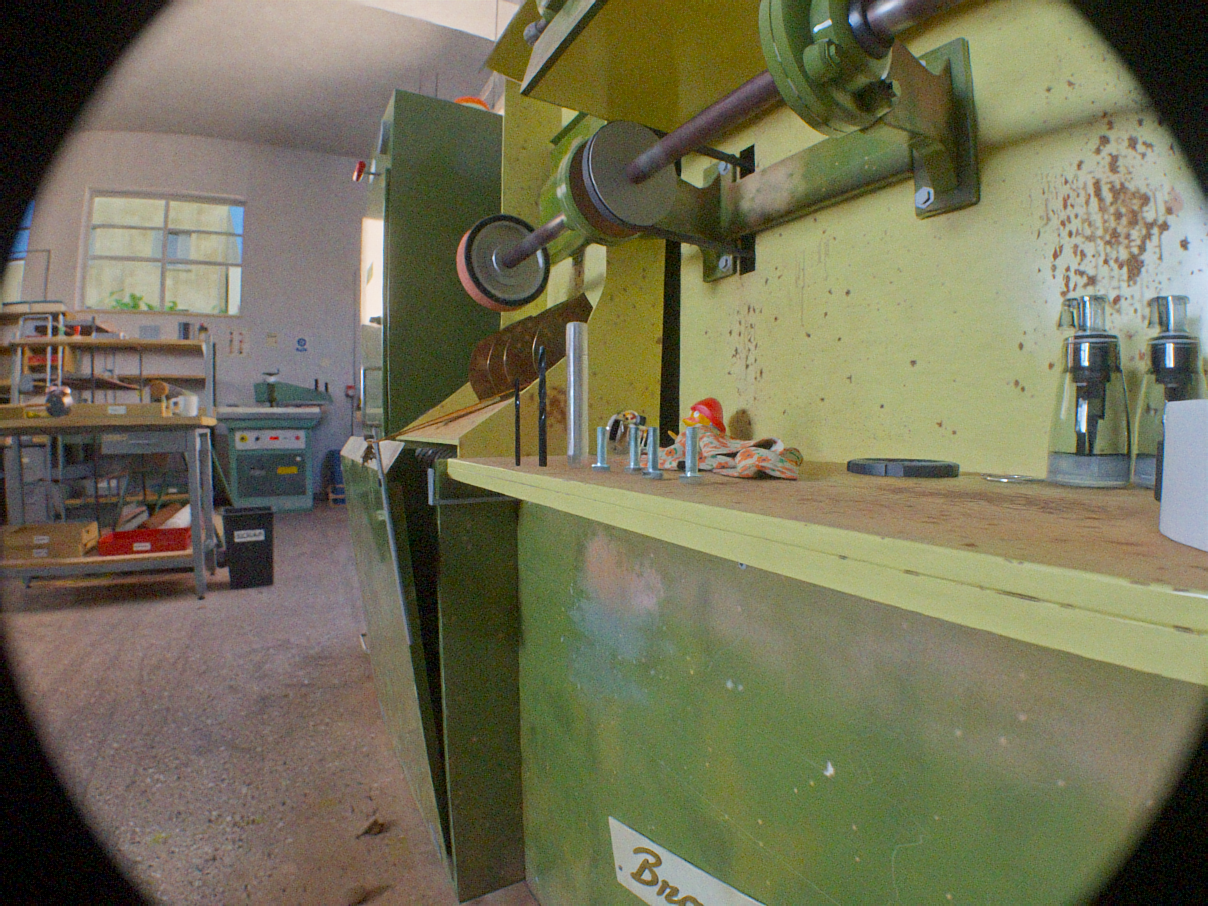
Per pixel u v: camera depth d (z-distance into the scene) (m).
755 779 0.411
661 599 0.510
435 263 1.383
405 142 1.321
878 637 0.323
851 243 0.662
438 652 1.442
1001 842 0.255
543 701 0.752
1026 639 0.167
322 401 5.391
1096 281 0.442
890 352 0.626
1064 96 0.443
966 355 0.551
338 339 5.944
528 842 0.829
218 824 0.989
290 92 4.505
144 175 4.808
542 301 1.319
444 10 3.186
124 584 2.572
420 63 4.265
